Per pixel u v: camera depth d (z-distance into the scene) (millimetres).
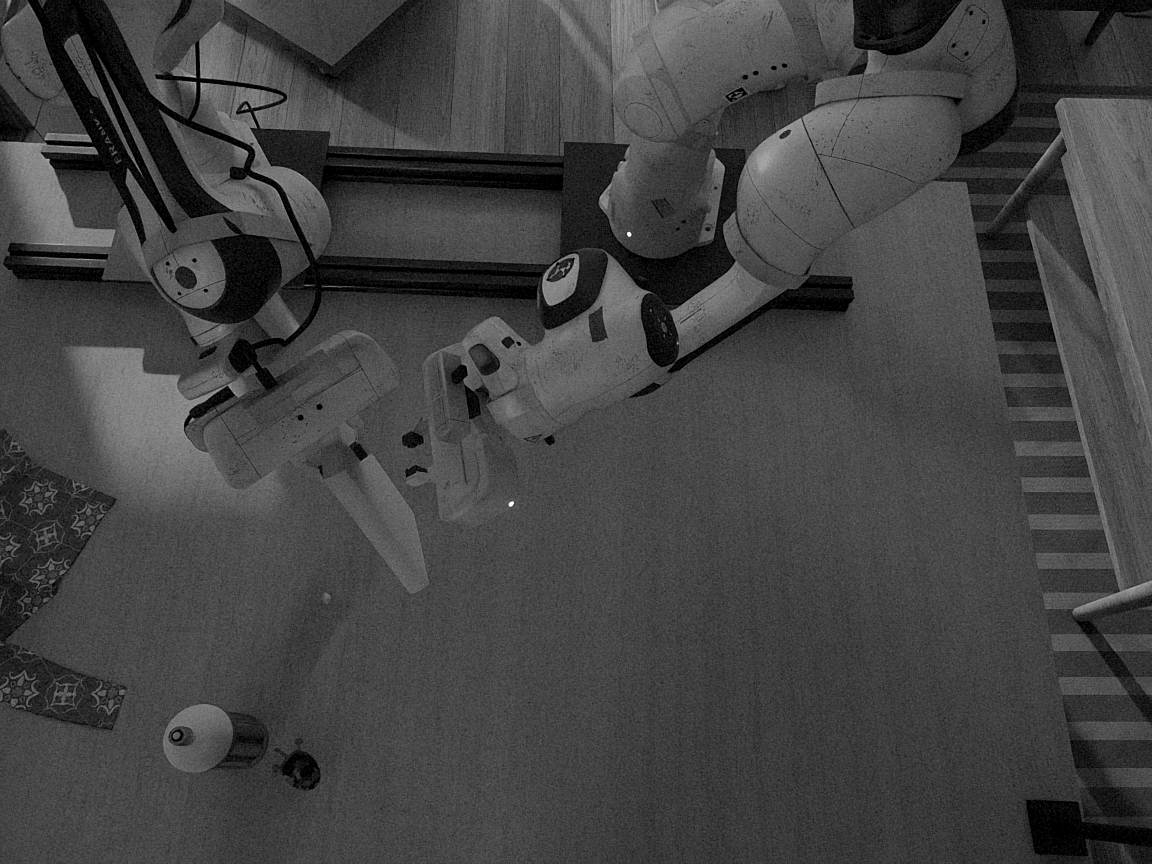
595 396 781
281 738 1048
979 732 1074
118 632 1091
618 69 2418
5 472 1167
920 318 1305
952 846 1023
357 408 859
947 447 1224
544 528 1160
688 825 1024
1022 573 1155
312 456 1191
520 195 1373
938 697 1089
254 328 774
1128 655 1818
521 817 1022
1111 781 1720
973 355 1283
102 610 1101
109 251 1263
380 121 2322
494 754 1048
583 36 2463
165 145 623
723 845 1016
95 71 601
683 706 1076
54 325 1258
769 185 730
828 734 1068
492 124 2329
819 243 757
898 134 686
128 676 1071
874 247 1353
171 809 1014
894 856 1017
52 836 1000
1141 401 1589
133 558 1128
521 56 2427
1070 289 1992
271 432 826
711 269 1274
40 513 1146
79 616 1098
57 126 2011
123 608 1103
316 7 2053
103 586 1113
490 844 1010
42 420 1200
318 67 2389
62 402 1211
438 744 1050
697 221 1236
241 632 1096
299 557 1135
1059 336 1944
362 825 1014
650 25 965
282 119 2314
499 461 832
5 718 1048
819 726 1072
